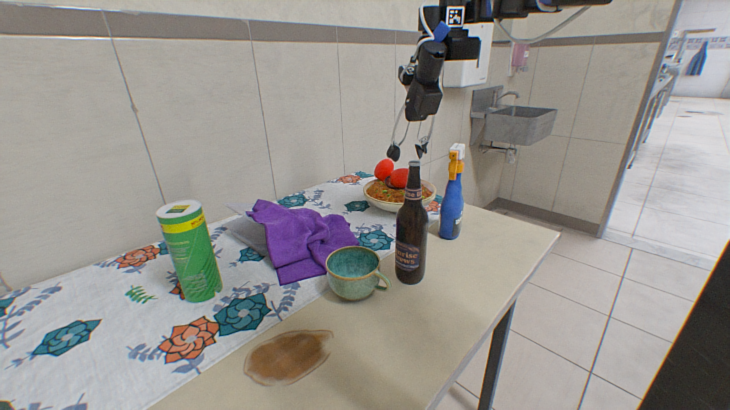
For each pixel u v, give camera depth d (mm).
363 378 425
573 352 1310
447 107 1602
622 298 1594
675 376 184
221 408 392
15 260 610
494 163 2282
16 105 556
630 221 2323
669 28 1596
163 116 721
